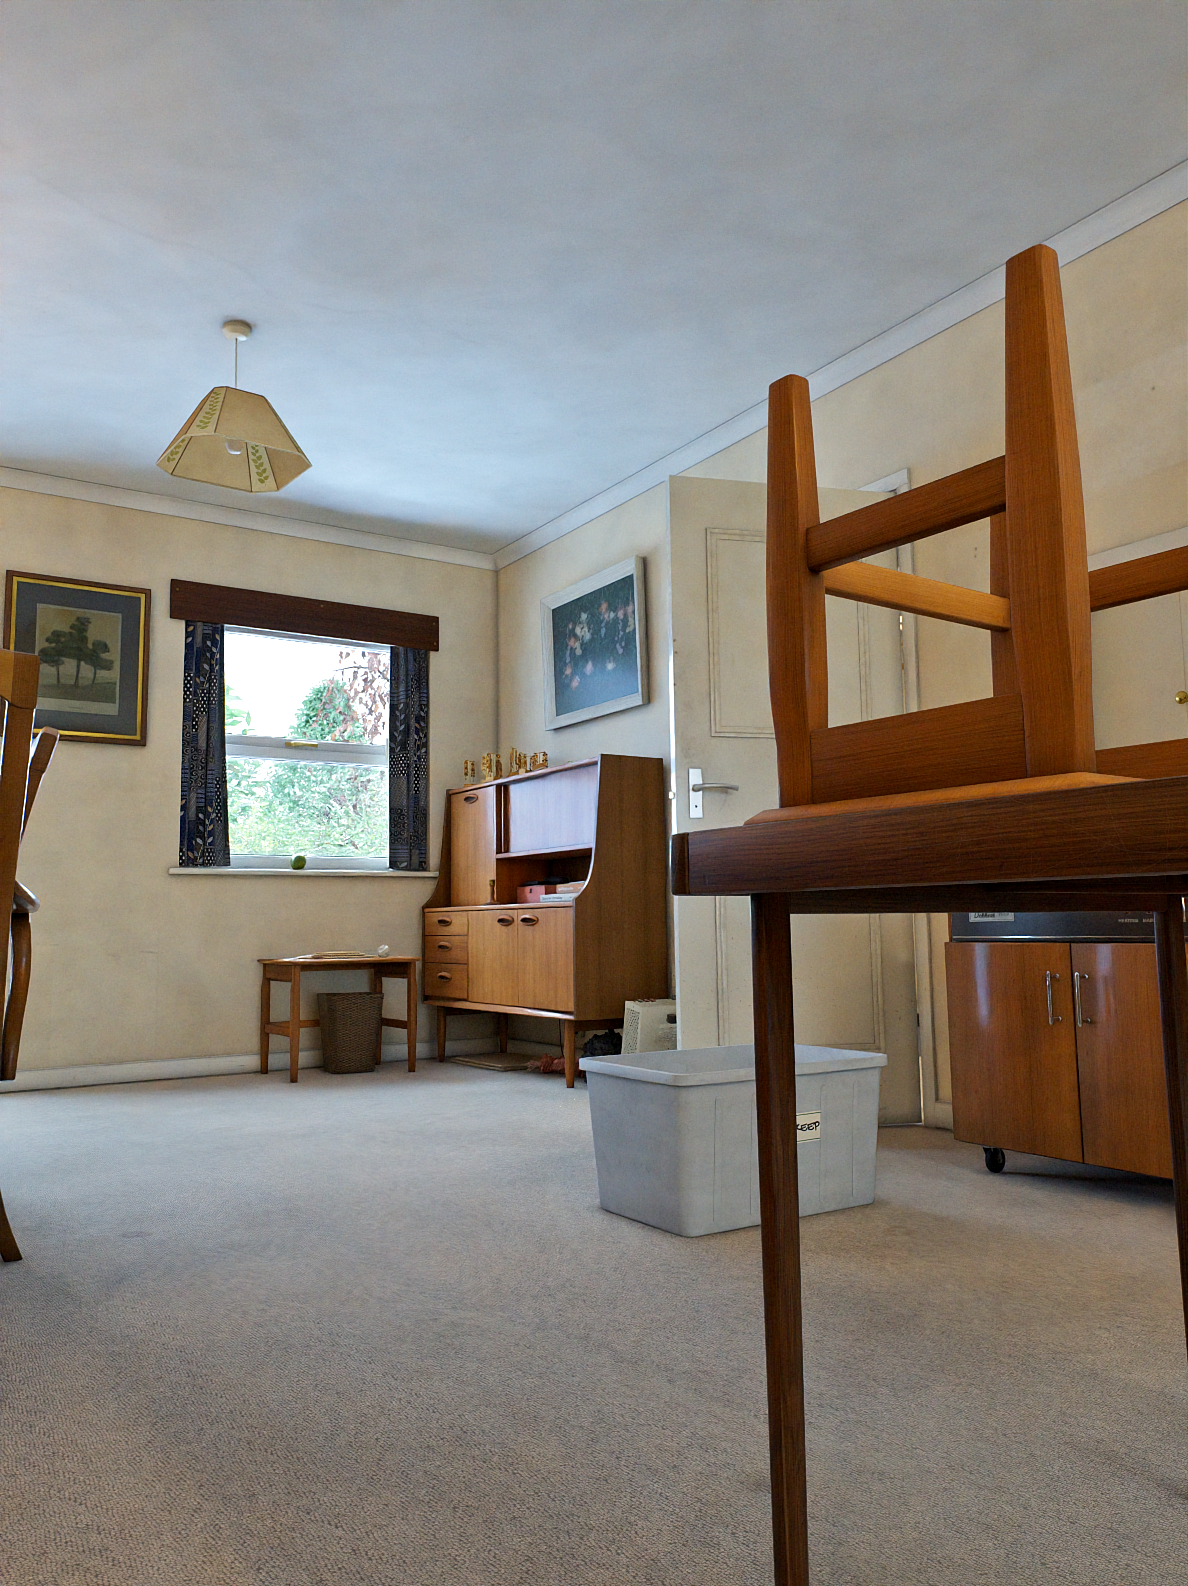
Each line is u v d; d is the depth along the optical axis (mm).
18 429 4512
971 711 835
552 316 3722
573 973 4502
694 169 3013
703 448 4691
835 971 3622
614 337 3859
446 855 5739
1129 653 3279
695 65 2653
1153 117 2854
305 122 2823
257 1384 1638
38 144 2895
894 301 3664
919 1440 1434
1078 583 781
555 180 3049
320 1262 2229
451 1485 1334
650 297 3618
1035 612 791
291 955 5366
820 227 3271
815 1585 1126
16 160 2953
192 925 5145
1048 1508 1268
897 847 793
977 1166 3019
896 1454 1398
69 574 5018
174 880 5123
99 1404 1581
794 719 966
